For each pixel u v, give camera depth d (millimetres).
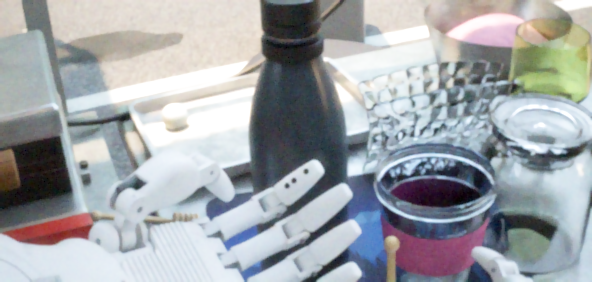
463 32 1072
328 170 625
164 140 971
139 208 385
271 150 615
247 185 884
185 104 1048
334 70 1086
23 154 679
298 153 610
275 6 570
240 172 895
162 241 400
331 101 611
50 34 1202
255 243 449
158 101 1037
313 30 584
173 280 389
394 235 649
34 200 704
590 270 723
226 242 792
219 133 978
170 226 412
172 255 399
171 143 964
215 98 1058
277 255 667
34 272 292
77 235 670
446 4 1151
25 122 661
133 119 986
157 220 797
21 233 665
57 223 676
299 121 601
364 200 841
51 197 709
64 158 696
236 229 452
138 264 379
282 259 666
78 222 676
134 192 381
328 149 617
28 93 689
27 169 687
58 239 666
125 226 387
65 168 701
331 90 612
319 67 602
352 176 882
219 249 439
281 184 457
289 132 604
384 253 763
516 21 1090
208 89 1057
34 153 683
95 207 862
